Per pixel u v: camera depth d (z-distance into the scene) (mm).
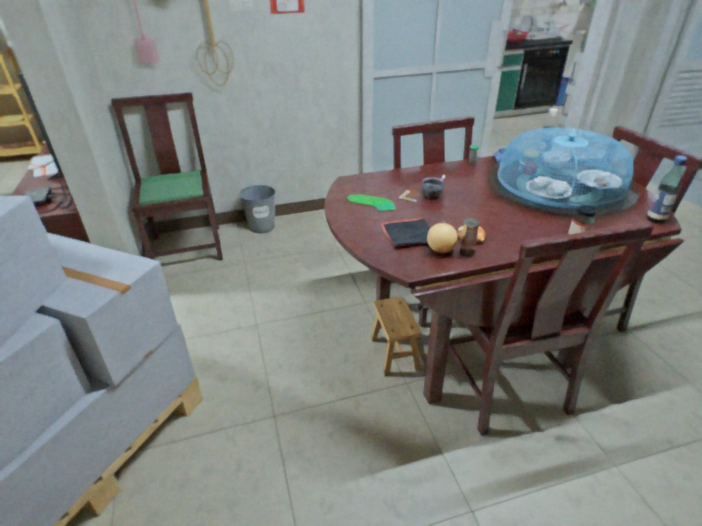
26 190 2658
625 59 3595
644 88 3669
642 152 2116
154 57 2690
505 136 4763
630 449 1858
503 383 2132
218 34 2719
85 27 2527
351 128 3256
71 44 2214
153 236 3175
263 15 2732
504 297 1550
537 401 2048
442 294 1531
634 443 1879
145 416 1767
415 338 2108
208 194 2737
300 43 2869
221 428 1953
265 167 3229
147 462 1833
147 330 1655
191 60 2750
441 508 1671
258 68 2877
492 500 1693
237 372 2203
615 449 1858
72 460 1510
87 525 1643
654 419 1971
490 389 1795
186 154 3030
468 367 2212
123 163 2861
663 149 2013
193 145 3013
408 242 1662
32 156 4440
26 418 1367
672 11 3378
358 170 3447
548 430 1929
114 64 2654
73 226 2557
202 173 2985
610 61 3567
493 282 1569
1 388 1279
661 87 3835
